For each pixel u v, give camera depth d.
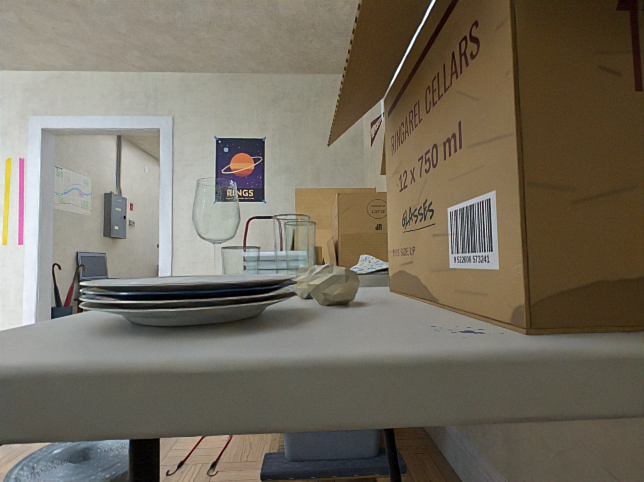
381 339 0.225
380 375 0.190
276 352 0.197
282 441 1.269
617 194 0.240
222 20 2.515
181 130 3.153
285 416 0.186
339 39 2.753
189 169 3.137
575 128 0.241
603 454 0.644
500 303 0.259
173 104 3.163
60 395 0.181
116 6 2.362
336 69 3.179
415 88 0.441
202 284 0.252
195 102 3.175
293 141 3.201
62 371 0.183
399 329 0.257
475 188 0.293
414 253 0.453
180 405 0.184
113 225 4.284
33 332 0.271
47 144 3.135
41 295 3.039
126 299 0.268
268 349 0.204
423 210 0.418
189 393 0.184
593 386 0.196
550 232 0.235
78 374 0.183
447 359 0.194
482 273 0.284
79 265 3.496
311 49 2.875
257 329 0.267
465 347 0.201
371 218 1.294
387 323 0.283
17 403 0.180
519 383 0.194
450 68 0.338
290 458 1.082
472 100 0.296
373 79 0.462
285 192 3.170
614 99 0.244
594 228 0.237
